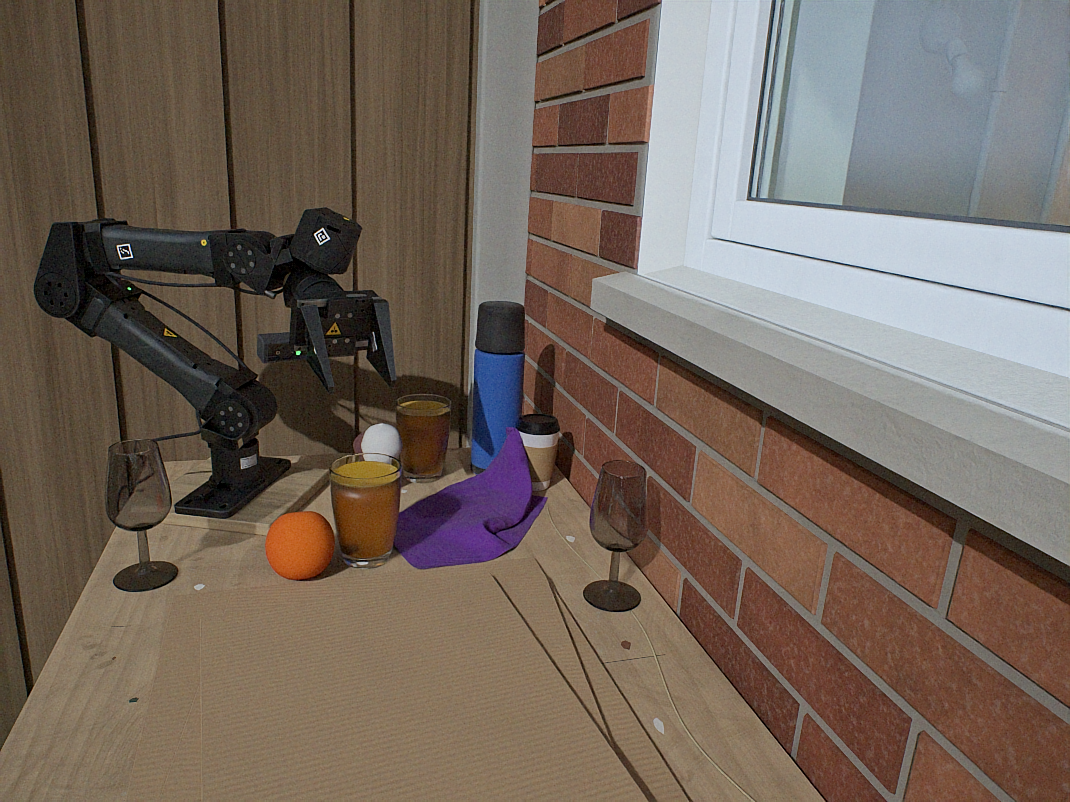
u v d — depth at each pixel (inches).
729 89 33.88
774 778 24.32
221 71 48.47
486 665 27.72
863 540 22.30
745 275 32.68
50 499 53.36
